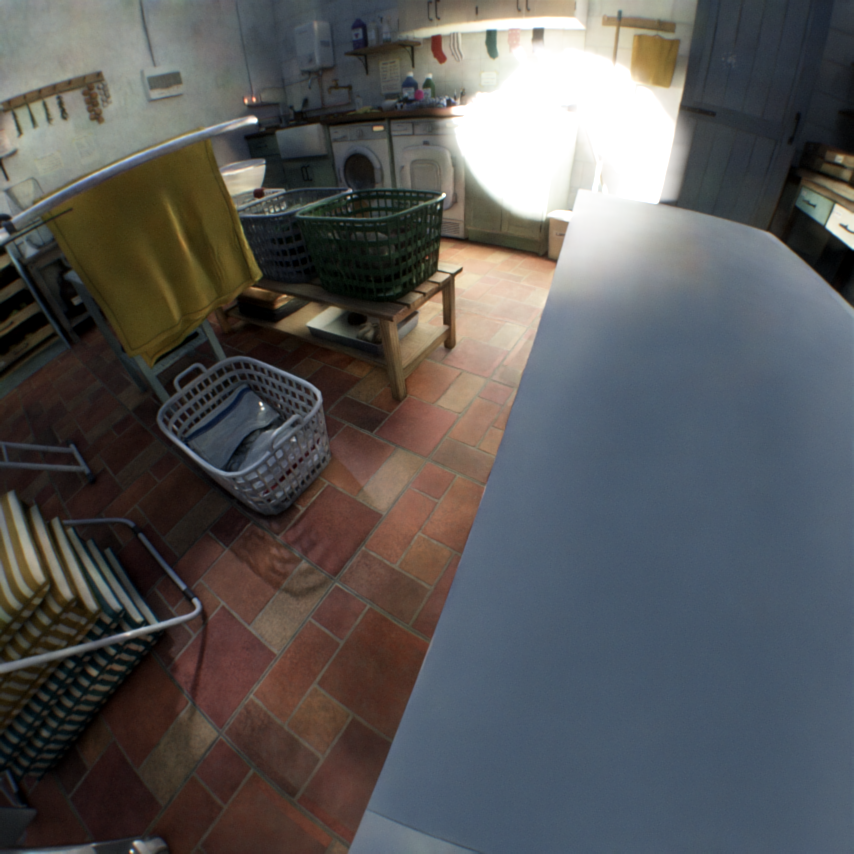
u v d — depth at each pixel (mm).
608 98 1675
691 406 164
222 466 1011
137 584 806
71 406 1356
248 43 2154
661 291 255
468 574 112
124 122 1730
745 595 100
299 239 1125
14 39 754
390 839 62
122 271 476
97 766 478
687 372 183
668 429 154
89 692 531
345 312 1566
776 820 53
